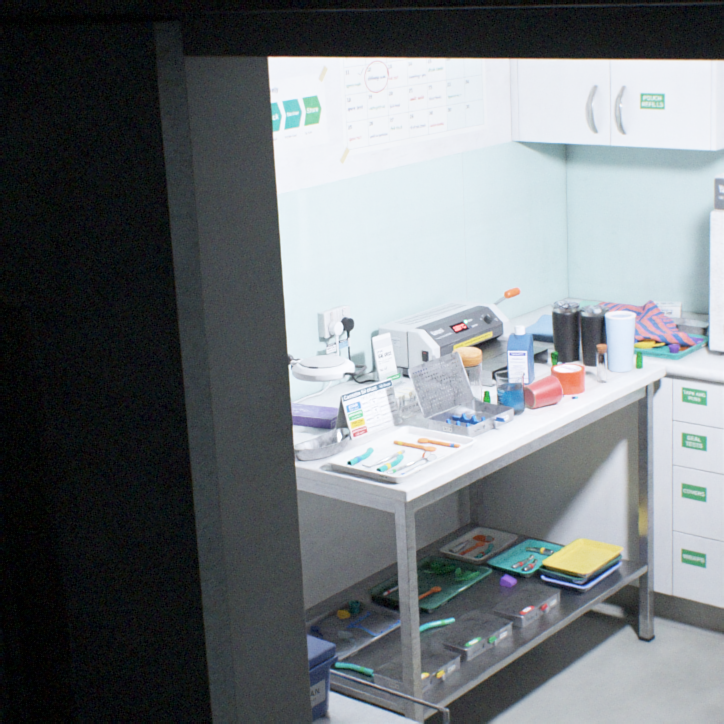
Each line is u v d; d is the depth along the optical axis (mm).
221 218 1753
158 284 1708
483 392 4435
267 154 1799
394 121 4649
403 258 4761
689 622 4884
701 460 4644
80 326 1814
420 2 1373
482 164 5021
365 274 4627
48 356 1867
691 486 4688
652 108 4777
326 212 4454
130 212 1710
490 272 5135
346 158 4501
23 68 1771
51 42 1729
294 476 1909
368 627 4396
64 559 1944
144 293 1726
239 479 1832
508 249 5200
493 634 4239
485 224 5077
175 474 1765
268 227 1816
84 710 1993
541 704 4455
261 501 1868
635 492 4825
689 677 4569
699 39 1283
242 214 1779
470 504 5143
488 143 5043
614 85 4844
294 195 4338
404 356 4603
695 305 5209
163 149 1652
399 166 4697
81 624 1953
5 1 1742
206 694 1823
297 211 4357
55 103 1749
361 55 1518
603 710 4402
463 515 5205
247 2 1506
